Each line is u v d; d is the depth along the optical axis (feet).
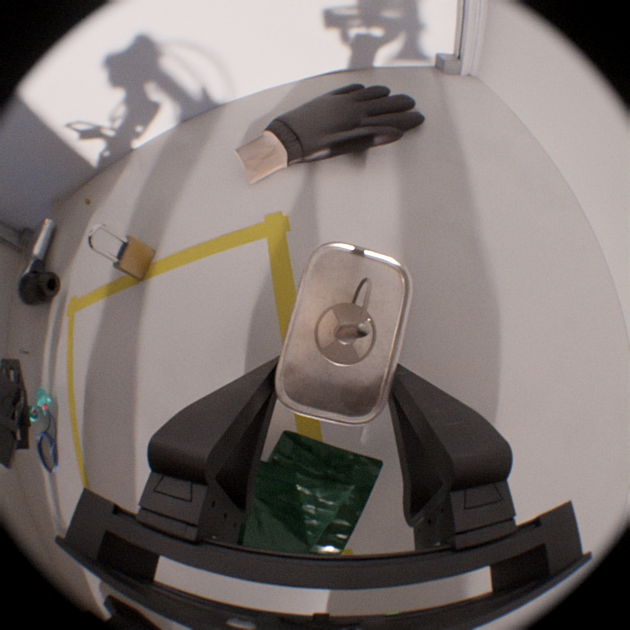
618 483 0.464
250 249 0.982
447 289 0.829
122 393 0.948
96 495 0.173
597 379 0.635
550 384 0.686
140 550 0.180
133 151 1.367
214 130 1.223
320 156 0.975
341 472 0.748
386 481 0.726
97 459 0.902
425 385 0.323
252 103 1.236
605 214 0.632
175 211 1.110
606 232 0.660
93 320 1.070
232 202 1.055
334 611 0.604
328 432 0.793
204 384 0.894
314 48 1.020
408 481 0.292
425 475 0.289
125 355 0.984
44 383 1.077
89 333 1.059
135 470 0.861
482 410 0.722
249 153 1.056
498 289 0.796
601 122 0.412
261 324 0.907
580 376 0.660
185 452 0.206
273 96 1.222
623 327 0.636
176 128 1.319
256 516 0.648
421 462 0.303
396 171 0.962
